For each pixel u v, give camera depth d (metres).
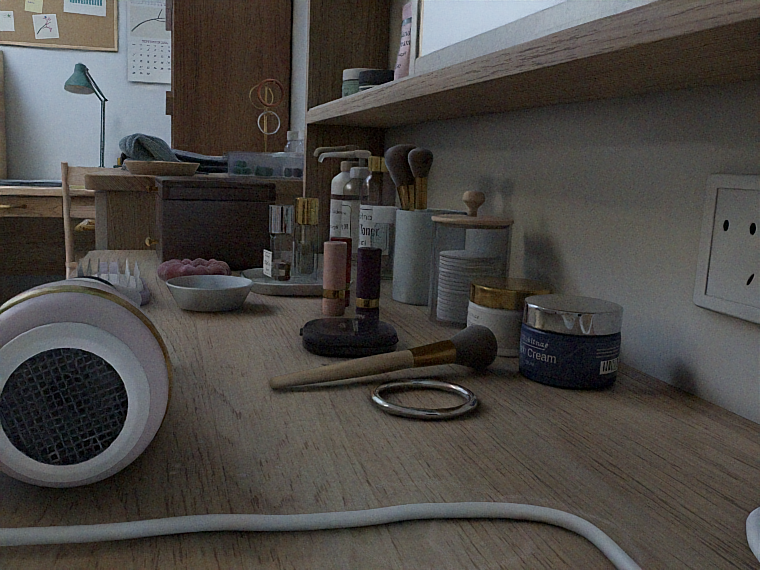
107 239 1.112
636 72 0.405
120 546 0.255
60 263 3.496
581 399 0.445
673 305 0.482
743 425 0.408
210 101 1.959
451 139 0.854
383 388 0.437
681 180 0.473
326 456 0.343
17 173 3.416
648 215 0.506
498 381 0.477
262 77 1.986
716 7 0.275
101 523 0.270
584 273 0.585
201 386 0.440
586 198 0.581
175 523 0.262
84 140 3.475
